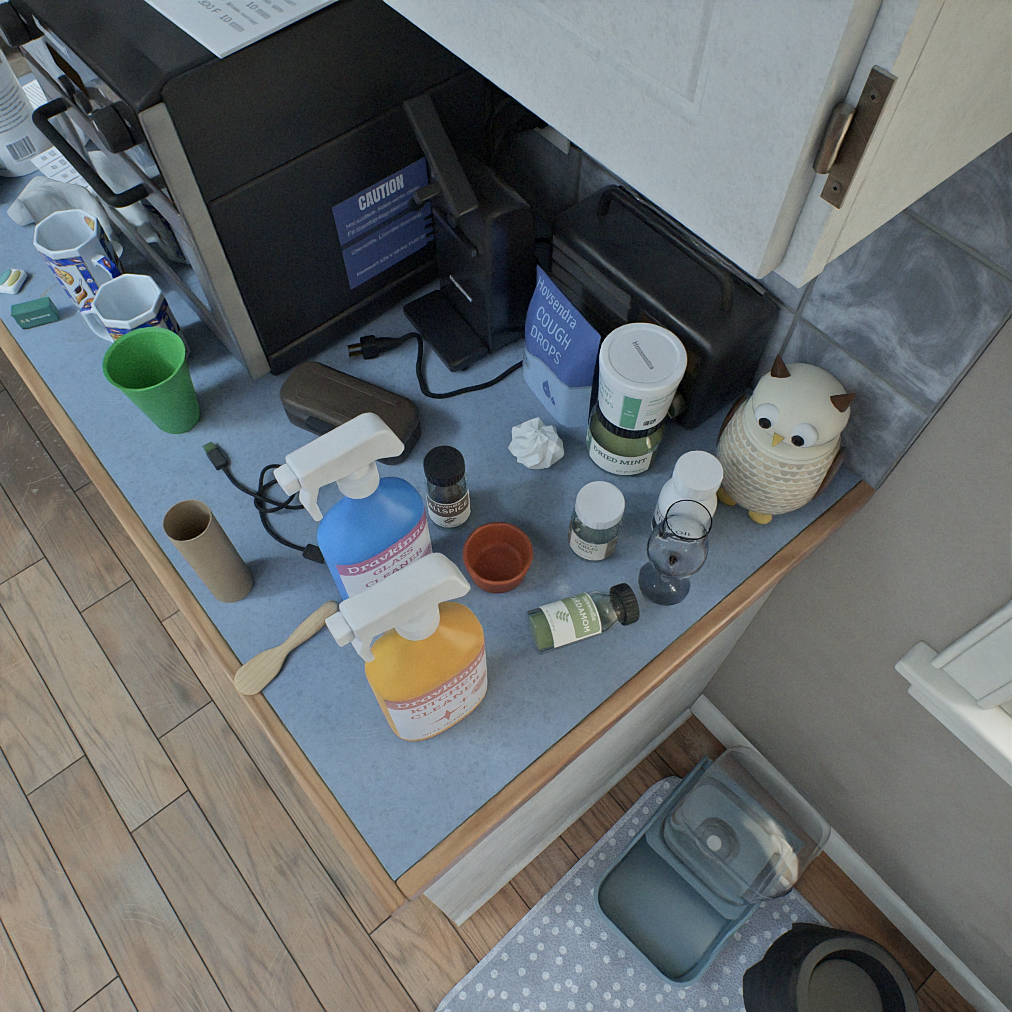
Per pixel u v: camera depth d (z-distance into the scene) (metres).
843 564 1.021
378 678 0.630
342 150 0.791
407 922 1.505
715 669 1.461
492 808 0.729
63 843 1.574
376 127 0.799
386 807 0.730
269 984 1.458
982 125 0.418
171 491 0.891
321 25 0.689
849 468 0.900
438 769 0.746
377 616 0.530
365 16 0.711
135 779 1.632
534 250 0.878
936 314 0.700
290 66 0.695
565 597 0.828
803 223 0.381
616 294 0.861
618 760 1.444
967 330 0.686
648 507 0.879
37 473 1.985
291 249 0.832
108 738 1.672
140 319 0.883
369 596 0.536
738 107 0.347
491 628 0.812
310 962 1.475
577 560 0.848
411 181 0.879
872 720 1.177
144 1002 1.446
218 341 0.995
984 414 0.731
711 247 0.870
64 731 1.680
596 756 1.168
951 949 1.400
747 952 1.474
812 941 1.308
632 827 1.575
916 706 1.071
